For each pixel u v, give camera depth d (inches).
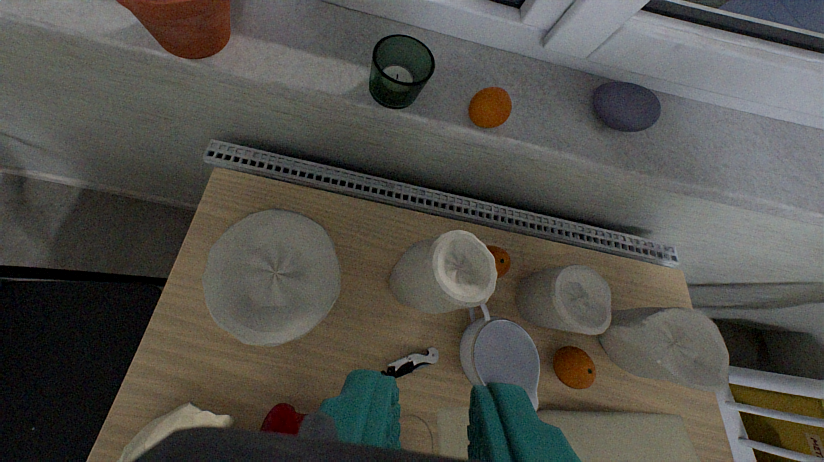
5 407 22.92
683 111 19.72
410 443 16.47
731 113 20.28
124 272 42.48
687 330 17.54
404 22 18.63
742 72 16.95
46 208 43.98
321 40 17.31
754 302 40.51
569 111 18.25
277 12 17.57
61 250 42.37
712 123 19.69
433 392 17.49
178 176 35.55
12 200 43.76
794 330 50.05
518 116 17.50
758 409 29.05
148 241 44.33
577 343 19.75
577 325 16.39
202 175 33.85
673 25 16.23
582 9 15.25
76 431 22.94
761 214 21.48
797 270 28.92
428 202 23.61
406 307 18.95
